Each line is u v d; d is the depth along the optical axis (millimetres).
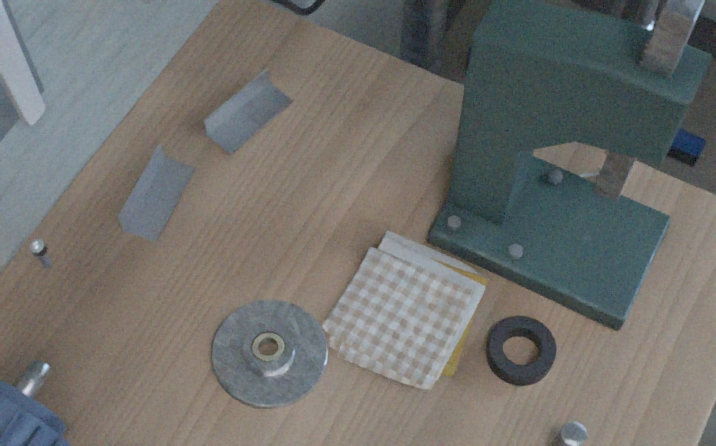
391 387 1024
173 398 1017
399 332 1035
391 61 1224
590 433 1001
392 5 1929
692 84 800
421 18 1615
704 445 1912
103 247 1100
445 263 1078
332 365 1035
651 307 1067
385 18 1925
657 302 1070
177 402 1015
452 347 1032
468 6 2436
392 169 1149
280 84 1206
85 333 1050
